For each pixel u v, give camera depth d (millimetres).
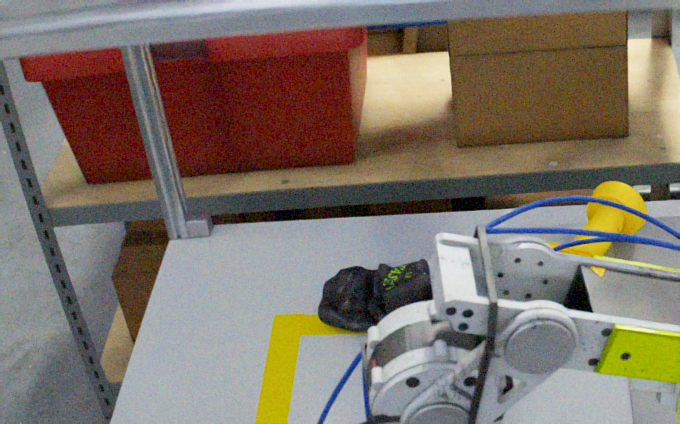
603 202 850
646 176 2029
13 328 2501
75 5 460
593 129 2069
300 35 1831
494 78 1993
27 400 2317
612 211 1496
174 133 1960
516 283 753
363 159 2052
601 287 740
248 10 470
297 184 1997
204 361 1382
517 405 1318
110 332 2340
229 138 1978
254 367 1373
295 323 1434
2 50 469
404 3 472
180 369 1371
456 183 2007
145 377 1359
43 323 2515
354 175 2013
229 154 2001
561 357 706
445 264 706
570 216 1594
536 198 2365
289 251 1549
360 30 1860
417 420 714
